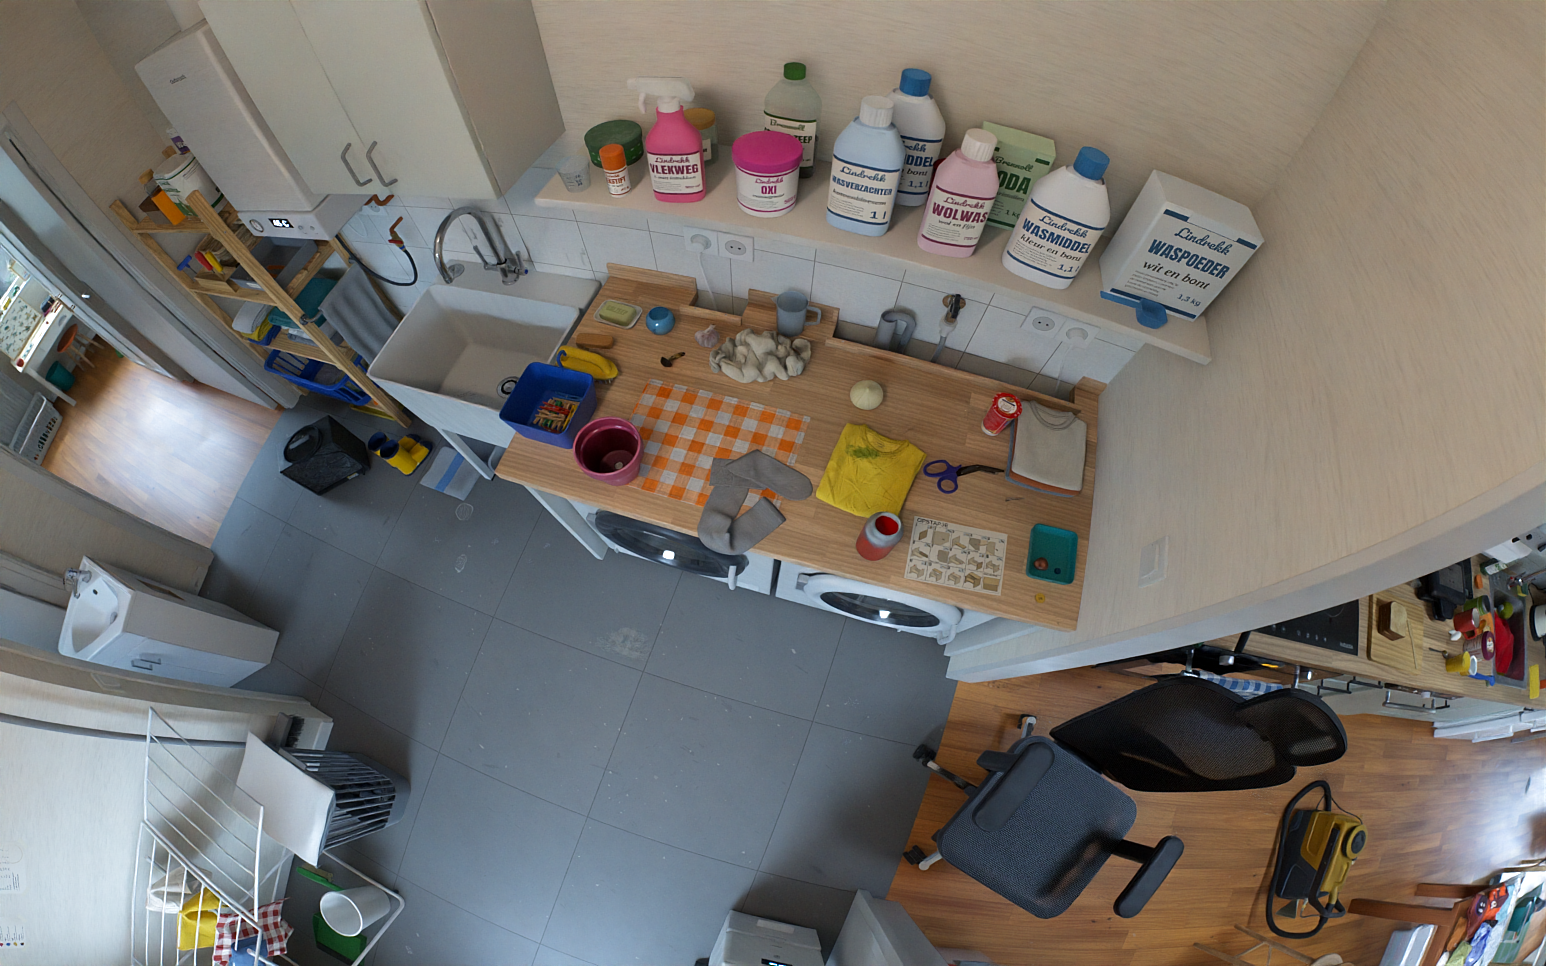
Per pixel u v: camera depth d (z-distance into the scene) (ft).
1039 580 3.843
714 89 3.015
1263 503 2.093
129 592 4.024
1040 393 4.379
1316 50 1.363
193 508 7.358
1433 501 1.080
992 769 4.517
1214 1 1.470
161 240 4.726
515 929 5.068
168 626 4.599
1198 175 2.407
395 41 2.101
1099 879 5.153
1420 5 0.651
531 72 2.925
